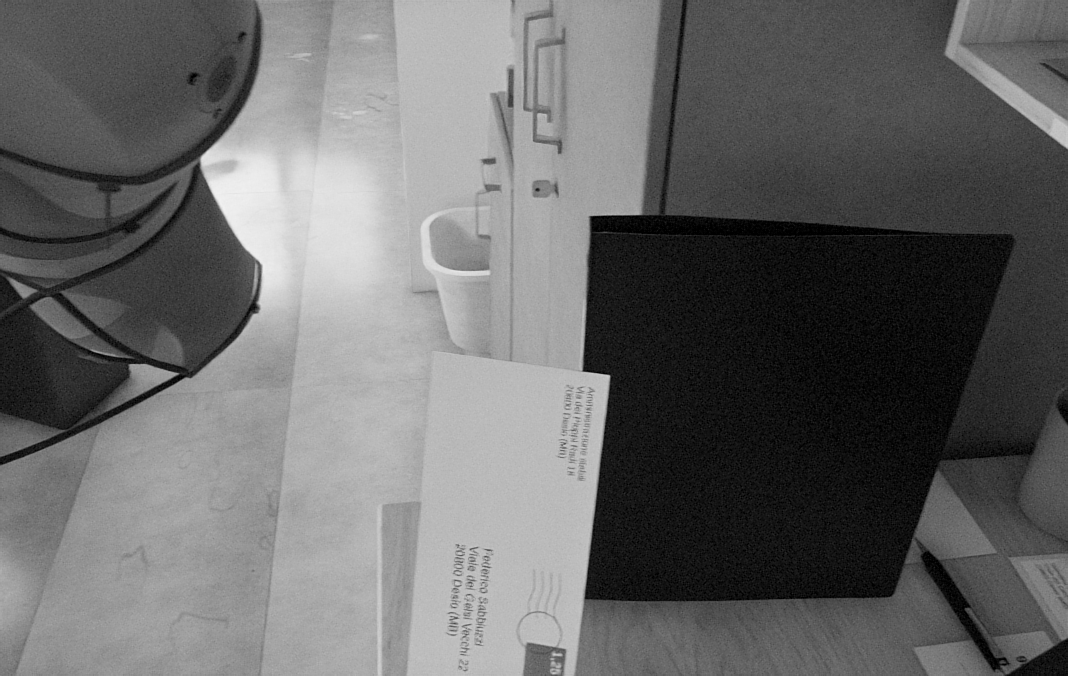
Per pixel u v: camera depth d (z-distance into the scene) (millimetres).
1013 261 775
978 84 682
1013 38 631
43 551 1885
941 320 594
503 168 1718
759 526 691
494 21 2245
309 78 3838
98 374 2206
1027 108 561
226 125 382
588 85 878
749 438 643
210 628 1750
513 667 656
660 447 645
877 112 685
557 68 1049
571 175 1000
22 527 1934
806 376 615
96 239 480
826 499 679
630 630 712
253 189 3088
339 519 1967
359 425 2197
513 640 652
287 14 4447
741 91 663
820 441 647
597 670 684
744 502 676
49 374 2068
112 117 326
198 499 2004
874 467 663
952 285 580
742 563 712
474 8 2223
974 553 777
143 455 2105
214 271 632
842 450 653
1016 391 858
